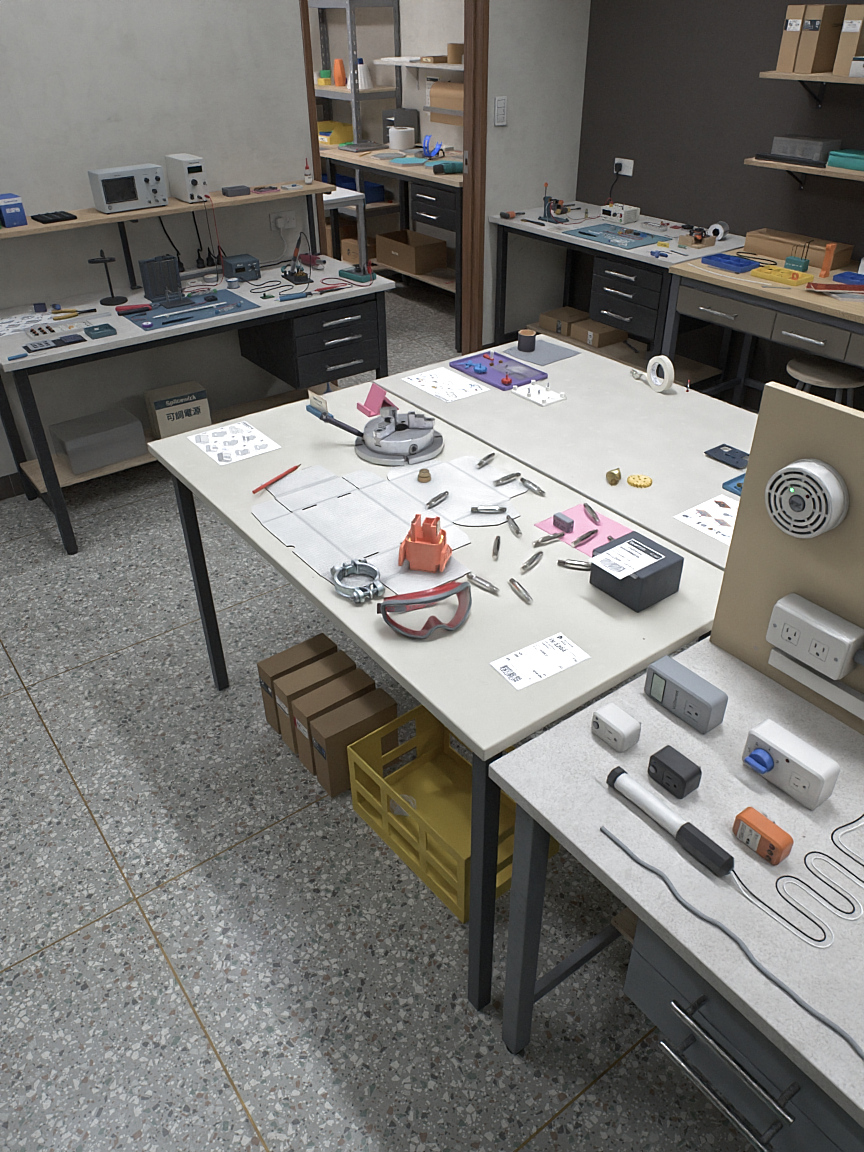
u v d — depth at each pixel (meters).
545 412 2.217
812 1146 0.979
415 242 5.686
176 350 3.641
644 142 4.120
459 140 5.155
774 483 1.216
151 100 3.157
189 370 3.716
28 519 3.353
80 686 2.532
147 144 3.215
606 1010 1.705
